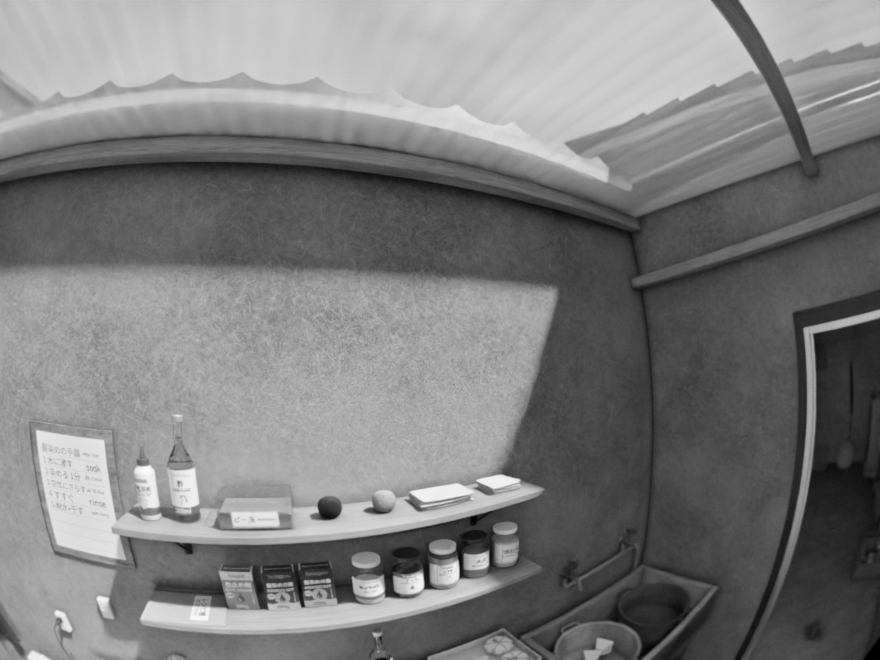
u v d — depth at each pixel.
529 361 1.282
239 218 0.996
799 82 0.360
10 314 0.629
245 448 0.893
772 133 0.648
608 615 1.184
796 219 0.773
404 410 1.080
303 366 0.996
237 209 0.997
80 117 0.628
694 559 1.075
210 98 0.749
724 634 0.688
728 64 0.469
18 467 0.553
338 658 0.820
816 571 0.715
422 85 0.818
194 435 0.845
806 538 1.148
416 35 0.634
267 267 1.006
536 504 1.193
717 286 1.206
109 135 0.774
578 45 0.596
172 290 0.888
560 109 0.863
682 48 0.492
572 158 1.164
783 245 0.855
